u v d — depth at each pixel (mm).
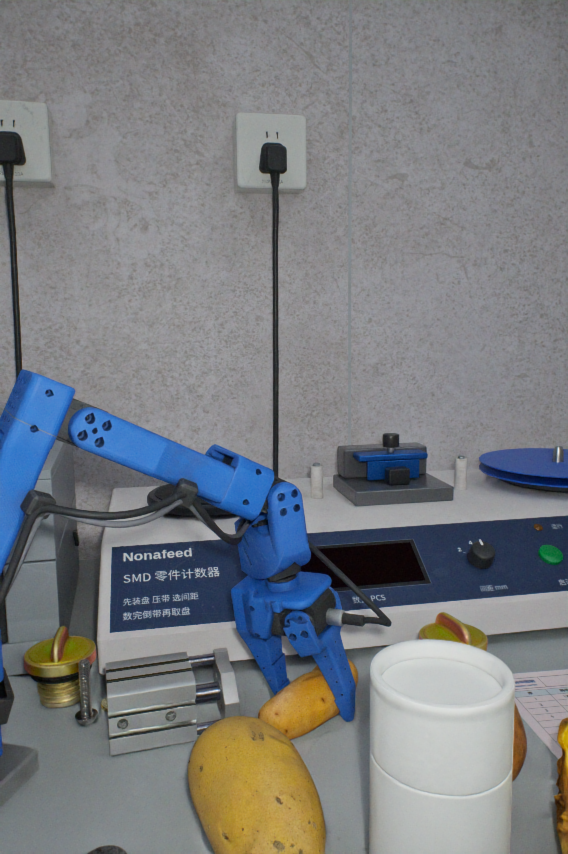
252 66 860
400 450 786
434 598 598
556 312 984
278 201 825
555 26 927
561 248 972
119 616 556
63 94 823
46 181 795
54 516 559
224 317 895
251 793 348
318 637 468
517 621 607
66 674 505
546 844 377
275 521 445
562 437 1012
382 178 910
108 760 454
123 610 560
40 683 518
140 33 830
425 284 941
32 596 556
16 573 359
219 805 352
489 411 985
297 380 925
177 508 679
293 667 574
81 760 454
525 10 916
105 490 896
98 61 826
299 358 921
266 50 860
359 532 650
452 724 290
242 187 839
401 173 914
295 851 329
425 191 923
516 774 400
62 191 837
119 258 860
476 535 661
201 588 584
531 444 1004
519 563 638
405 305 939
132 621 553
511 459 826
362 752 459
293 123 838
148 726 461
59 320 857
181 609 566
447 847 298
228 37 850
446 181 927
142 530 649
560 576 630
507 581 620
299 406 930
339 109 887
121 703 454
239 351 905
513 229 954
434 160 920
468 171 931
